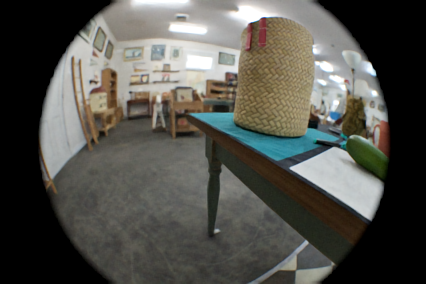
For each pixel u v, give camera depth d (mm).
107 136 2524
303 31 202
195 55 4919
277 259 545
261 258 573
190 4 1974
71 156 1410
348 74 3911
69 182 893
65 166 1132
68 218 503
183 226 813
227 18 2687
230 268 525
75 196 762
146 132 2913
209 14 2503
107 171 1295
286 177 153
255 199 1114
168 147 2150
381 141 144
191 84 5249
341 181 117
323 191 106
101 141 2204
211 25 3182
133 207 896
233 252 633
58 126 1038
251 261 562
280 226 802
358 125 357
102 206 800
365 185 96
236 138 263
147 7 1767
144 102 4713
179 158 1810
